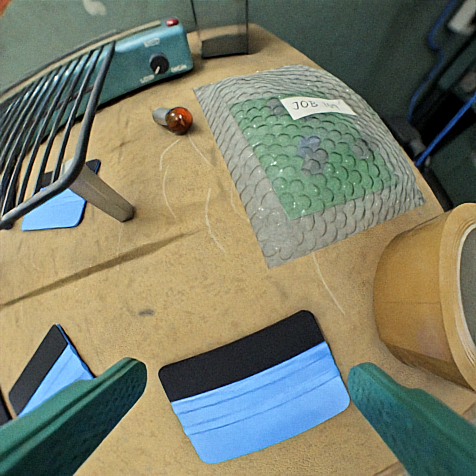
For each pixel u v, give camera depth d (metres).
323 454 0.070
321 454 0.070
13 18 0.119
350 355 0.088
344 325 0.094
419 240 0.072
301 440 0.074
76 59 0.120
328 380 0.081
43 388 0.080
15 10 0.113
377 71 0.397
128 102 0.168
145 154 0.137
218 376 0.085
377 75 0.411
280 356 0.087
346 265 0.104
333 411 0.076
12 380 0.084
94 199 0.086
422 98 0.522
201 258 0.109
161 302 0.102
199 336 0.096
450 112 0.632
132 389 0.059
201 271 0.107
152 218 0.118
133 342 0.095
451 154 0.560
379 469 0.063
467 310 0.080
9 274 0.112
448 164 0.591
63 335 0.093
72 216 0.120
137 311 0.101
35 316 0.100
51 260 0.114
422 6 0.218
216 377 0.085
